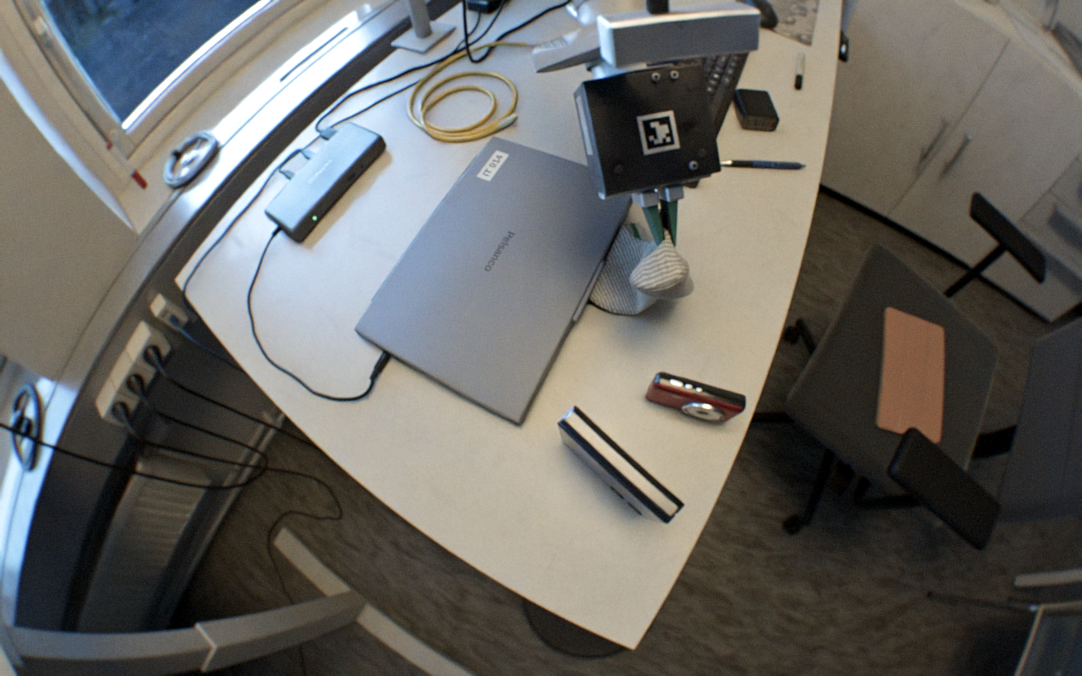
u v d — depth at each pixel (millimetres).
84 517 383
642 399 432
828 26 827
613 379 445
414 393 440
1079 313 1083
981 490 366
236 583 814
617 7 295
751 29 213
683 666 750
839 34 858
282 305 496
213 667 310
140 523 549
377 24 832
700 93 318
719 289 494
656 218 354
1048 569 594
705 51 219
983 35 704
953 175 1059
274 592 822
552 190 545
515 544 359
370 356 462
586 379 446
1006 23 691
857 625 733
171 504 648
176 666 240
